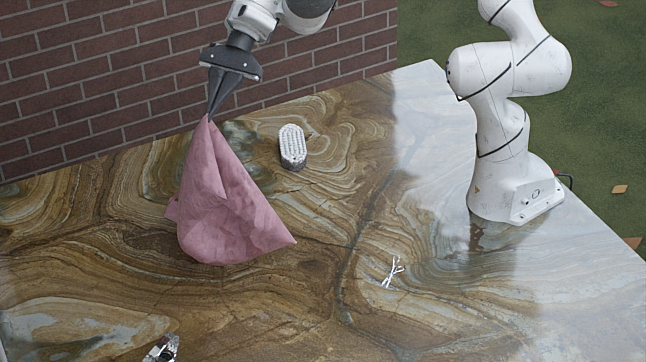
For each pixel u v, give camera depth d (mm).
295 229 2161
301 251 2104
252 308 1977
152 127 3289
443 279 2020
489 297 1975
